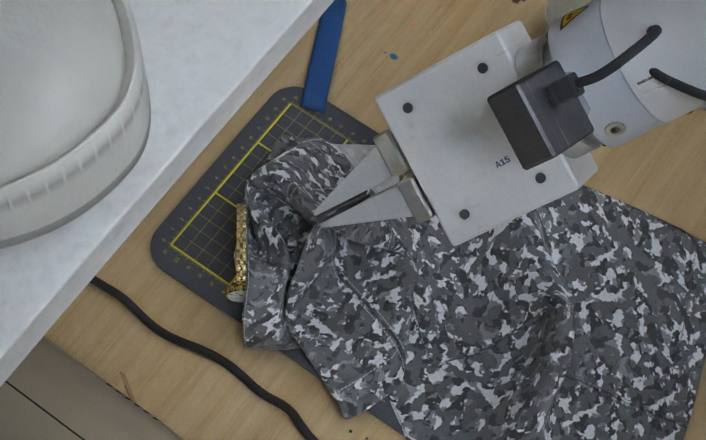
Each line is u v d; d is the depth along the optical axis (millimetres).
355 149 966
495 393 897
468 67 771
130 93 354
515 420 868
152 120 407
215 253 934
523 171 774
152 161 401
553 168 766
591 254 954
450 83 778
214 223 944
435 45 1026
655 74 704
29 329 378
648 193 983
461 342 908
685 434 903
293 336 899
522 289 898
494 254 926
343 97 999
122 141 360
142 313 907
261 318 880
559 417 899
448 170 794
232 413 888
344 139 980
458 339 910
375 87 1005
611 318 934
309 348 891
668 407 908
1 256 384
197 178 961
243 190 956
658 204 980
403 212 826
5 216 352
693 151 1002
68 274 383
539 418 860
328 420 890
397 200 826
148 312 914
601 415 902
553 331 878
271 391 896
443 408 894
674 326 935
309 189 906
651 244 961
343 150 963
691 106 726
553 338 877
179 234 938
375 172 827
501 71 763
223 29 423
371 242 898
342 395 884
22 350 382
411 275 914
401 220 925
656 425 902
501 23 1039
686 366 922
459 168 791
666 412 906
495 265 922
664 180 989
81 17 359
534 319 909
